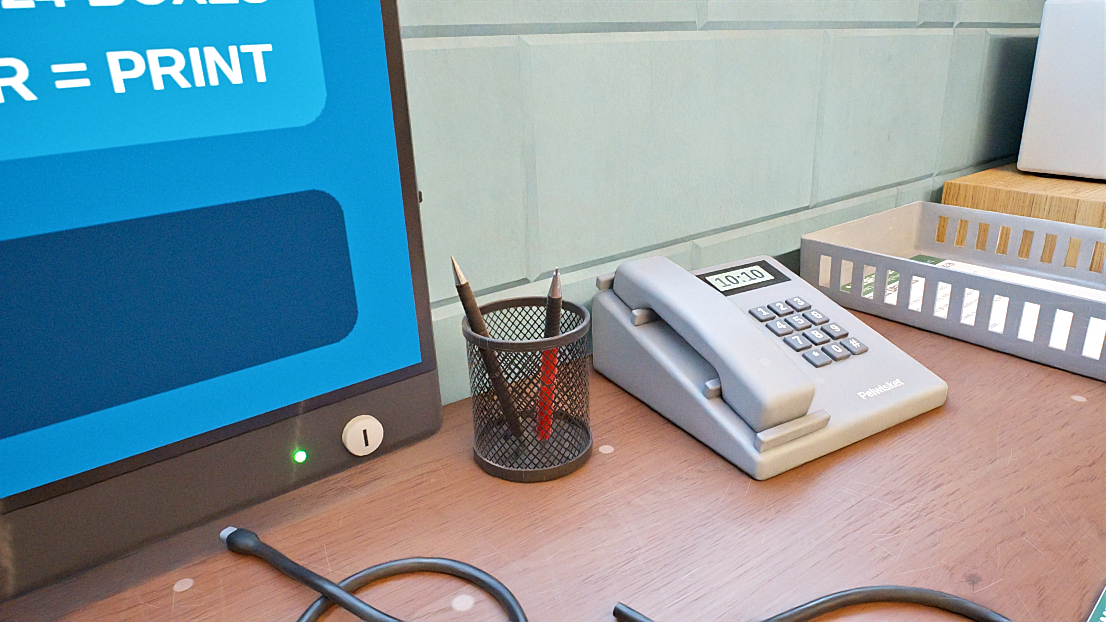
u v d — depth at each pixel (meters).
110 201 0.199
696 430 0.471
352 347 0.260
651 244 0.663
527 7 0.518
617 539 0.384
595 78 0.573
